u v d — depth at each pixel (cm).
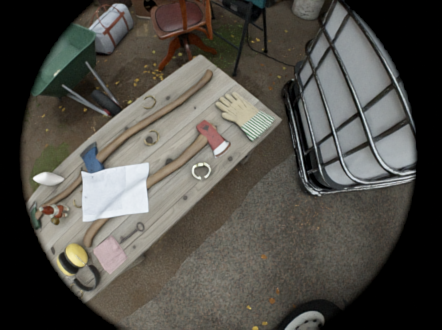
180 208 65.7
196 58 88.5
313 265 114.9
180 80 84.1
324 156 102.6
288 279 112.6
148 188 68.1
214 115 77.8
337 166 91.3
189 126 76.3
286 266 115.4
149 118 74.2
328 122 96.3
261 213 127.0
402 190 129.2
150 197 67.3
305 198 129.8
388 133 55.5
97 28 153.7
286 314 105.0
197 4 129.4
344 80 79.3
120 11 165.6
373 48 54.2
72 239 61.7
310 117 116.0
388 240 117.0
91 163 67.4
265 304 107.8
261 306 107.5
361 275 110.3
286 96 145.1
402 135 51.0
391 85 51.4
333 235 120.9
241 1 120.6
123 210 64.3
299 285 111.1
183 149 73.0
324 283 110.6
